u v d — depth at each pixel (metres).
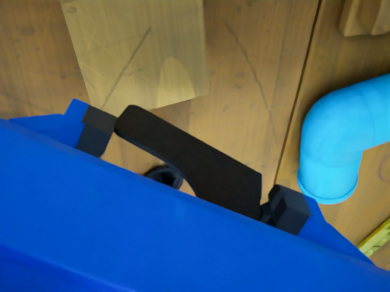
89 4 0.148
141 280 0.076
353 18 0.203
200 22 0.166
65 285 0.071
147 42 0.166
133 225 0.087
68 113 0.134
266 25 0.203
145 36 0.163
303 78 0.236
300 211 0.149
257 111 0.243
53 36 0.175
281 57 0.220
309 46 0.222
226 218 0.104
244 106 0.237
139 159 0.242
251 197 0.156
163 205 0.097
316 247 0.112
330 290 0.098
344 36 0.221
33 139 0.096
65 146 0.101
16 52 0.175
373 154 0.311
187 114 0.229
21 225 0.073
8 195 0.078
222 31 0.198
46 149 0.095
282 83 0.233
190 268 0.084
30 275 0.069
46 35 0.174
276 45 0.213
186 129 0.237
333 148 0.232
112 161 0.237
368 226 0.399
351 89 0.235
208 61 0.208
